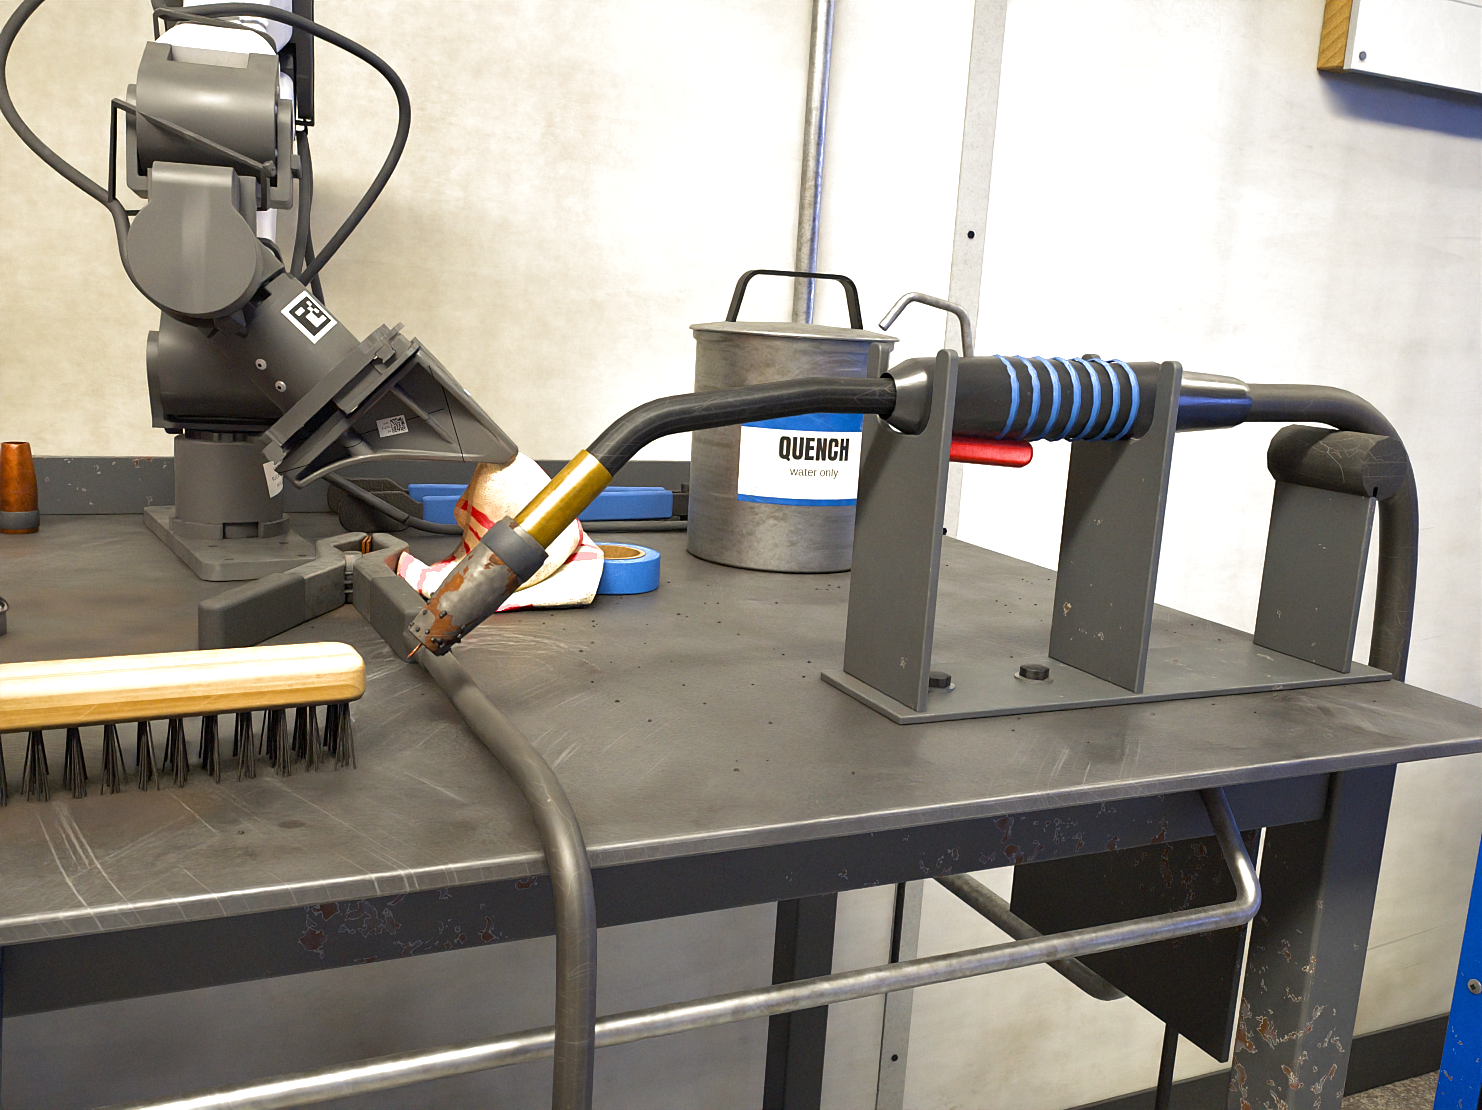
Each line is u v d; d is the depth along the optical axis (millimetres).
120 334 1002
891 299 1279
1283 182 1460
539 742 495
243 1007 1145
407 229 1076
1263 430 1520
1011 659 646
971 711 557
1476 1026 1235
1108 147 1352
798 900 1128
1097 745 533
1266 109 1430
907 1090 1487
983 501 1373
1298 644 683
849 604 598
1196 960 760
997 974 1510
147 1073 1121
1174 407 575
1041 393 564
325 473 712
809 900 1132
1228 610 1553
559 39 1098
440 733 498
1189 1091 1681
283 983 1156
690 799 447
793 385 525
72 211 973
